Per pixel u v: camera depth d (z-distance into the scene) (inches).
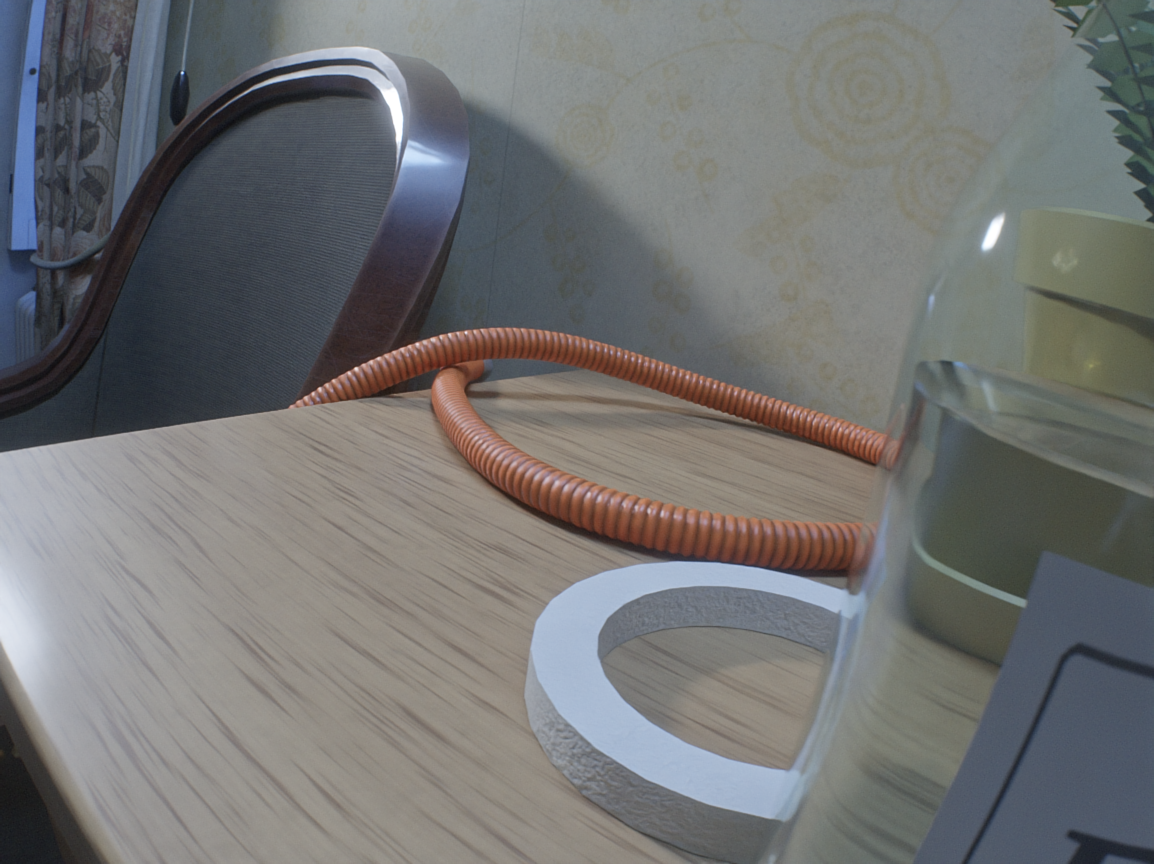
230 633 7.00
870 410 17.77
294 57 26.72
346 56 24.49
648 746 5.50
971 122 15.01
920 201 16.17
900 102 16.01
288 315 25.59
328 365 19.28
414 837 4.97
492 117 24.14
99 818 4.50
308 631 7.27
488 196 24.73
